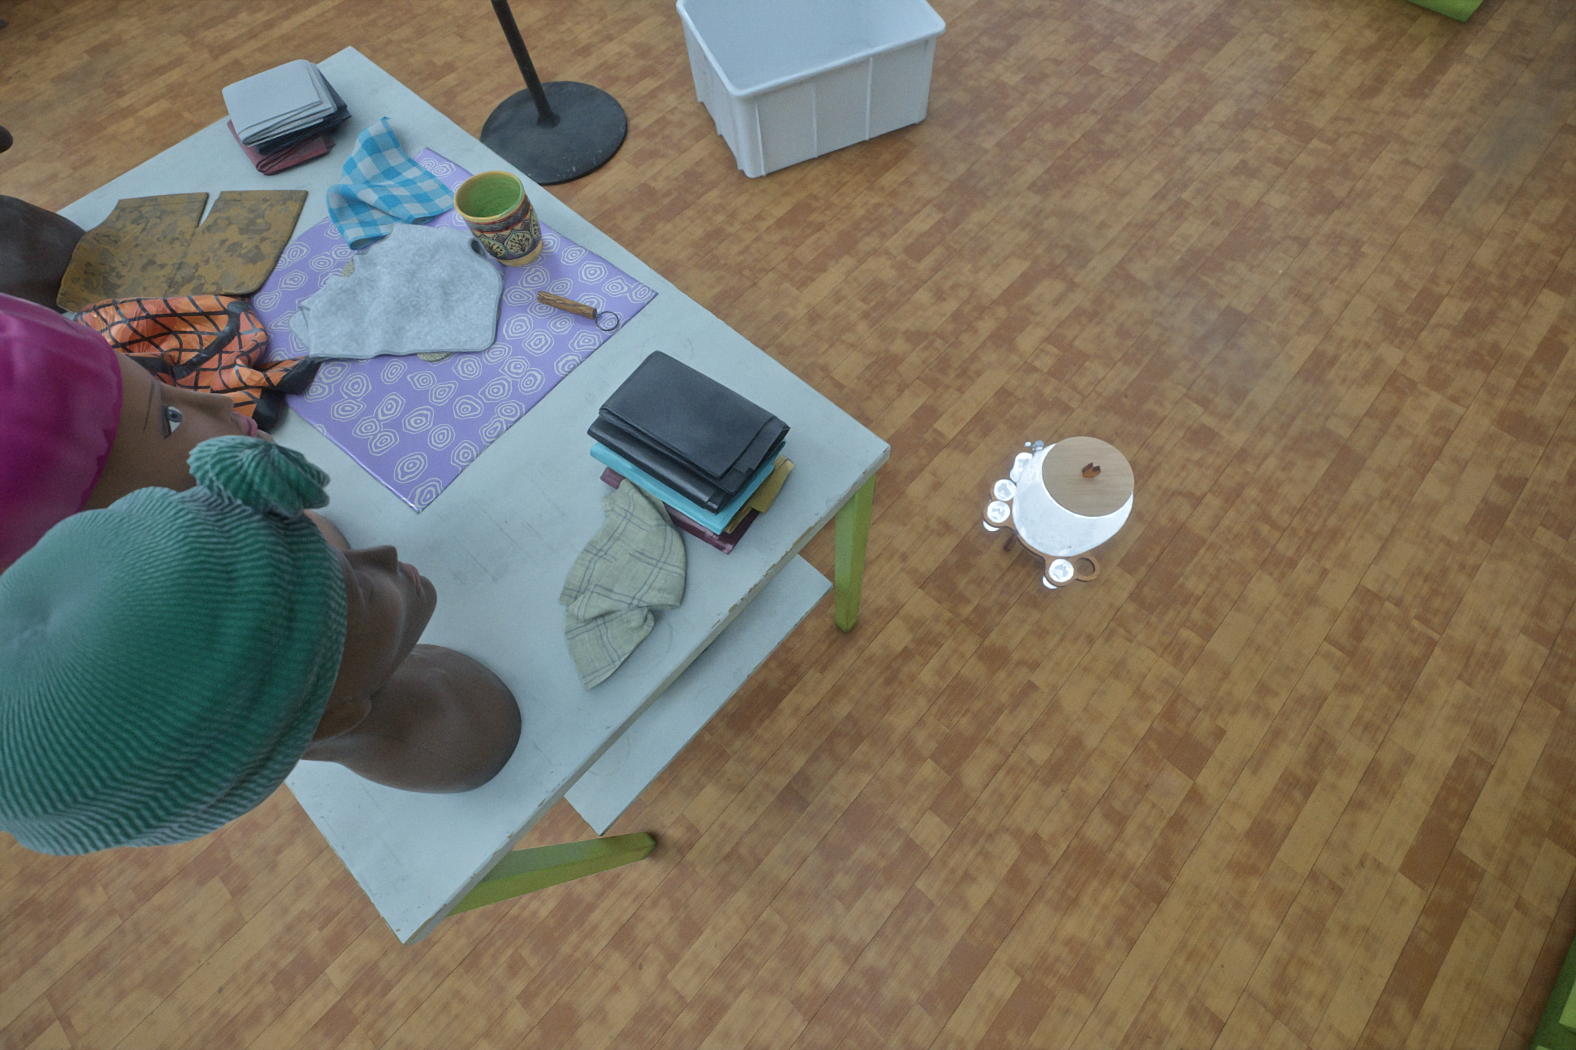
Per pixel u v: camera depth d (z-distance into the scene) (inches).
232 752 13.89
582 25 94.94
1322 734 54.49
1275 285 72.95
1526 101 83.33
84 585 12.76
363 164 37.18
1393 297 71.86
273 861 52.92
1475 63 86.41
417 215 35.95
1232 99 84.99
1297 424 66.00
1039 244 76.25
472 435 31.00
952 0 94.83
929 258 75.88
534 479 30.01
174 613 12.97
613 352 32.70
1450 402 66.51
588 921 50.66
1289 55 88.07
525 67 77.48
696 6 79.41
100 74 93.58
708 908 50.78
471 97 89.35
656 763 44.17
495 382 32.17
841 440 30.37
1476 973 47.80
